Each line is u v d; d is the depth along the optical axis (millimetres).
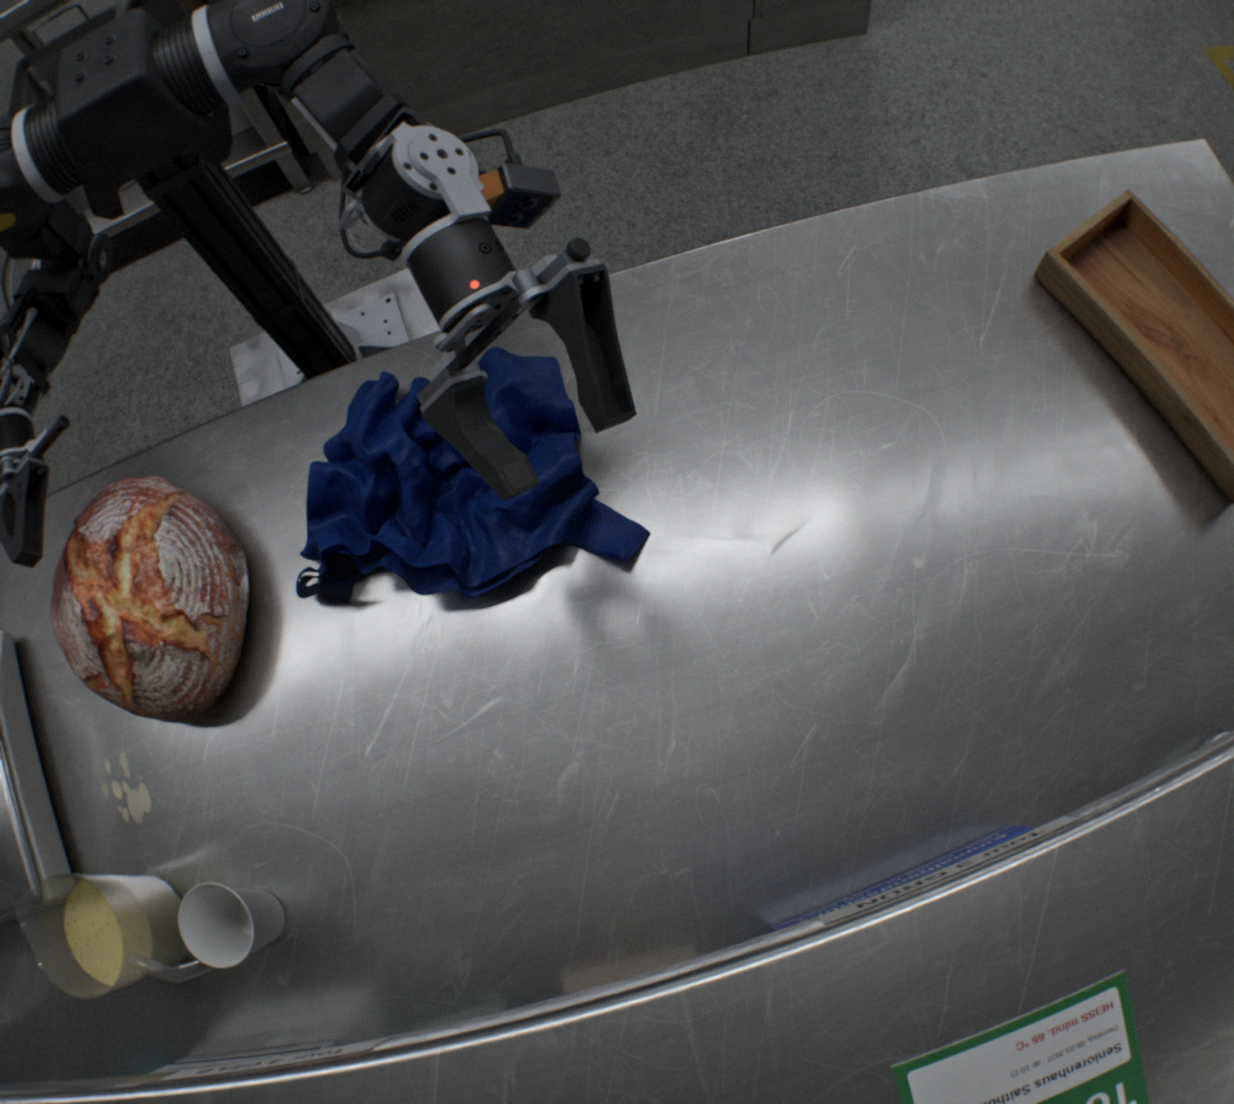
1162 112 1950
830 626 818
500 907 780
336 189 2017
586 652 826
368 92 692
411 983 768
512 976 766
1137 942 319
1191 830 327
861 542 832
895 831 773
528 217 611
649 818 791
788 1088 317
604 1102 320
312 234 1991
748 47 2005
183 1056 758
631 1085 322
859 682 805
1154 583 804
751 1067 320
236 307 1962
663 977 341
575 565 844
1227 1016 306
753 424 864
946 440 849
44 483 738
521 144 2007
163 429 1906
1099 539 818
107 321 1989
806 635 817
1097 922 322
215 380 1923
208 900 740
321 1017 764
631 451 865
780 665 813
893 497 840
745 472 854
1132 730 776
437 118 1939
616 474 861
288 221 2006
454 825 799
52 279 840
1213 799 329
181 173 772
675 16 1813
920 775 783
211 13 646
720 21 1863
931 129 1957
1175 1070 303
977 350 867
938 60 2007
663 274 905
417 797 806
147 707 780
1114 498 826
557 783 802
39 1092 332
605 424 508
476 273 526
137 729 836
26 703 850
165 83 651
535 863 787
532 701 820
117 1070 756
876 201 912
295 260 1978
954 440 848
